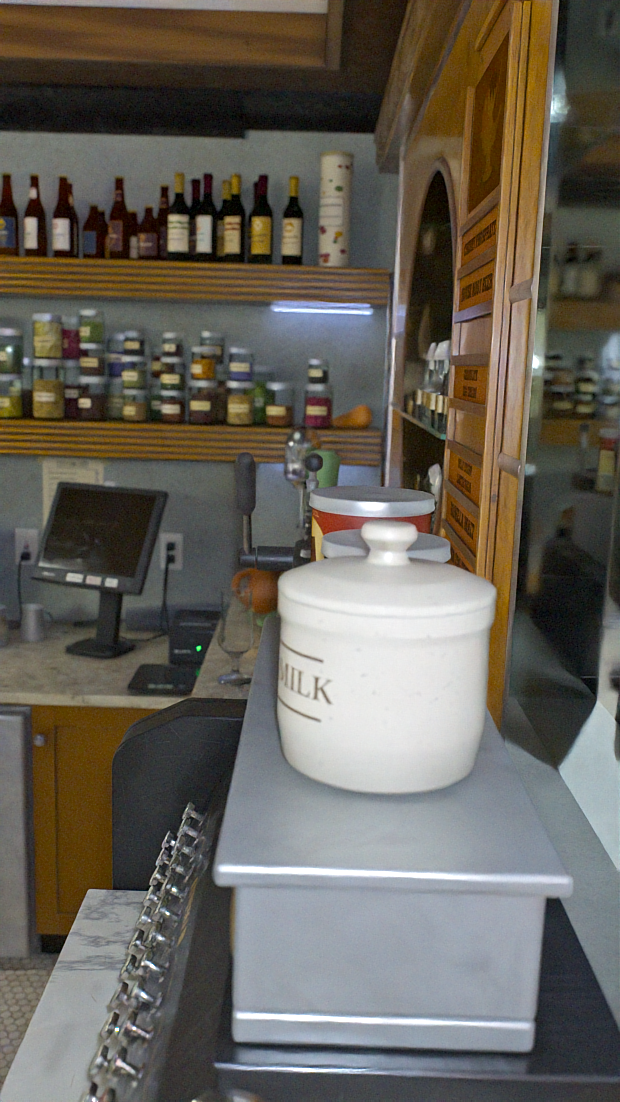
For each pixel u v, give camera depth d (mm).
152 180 2994
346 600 540
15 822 2606
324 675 553
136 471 3158
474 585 571
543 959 590
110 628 2939
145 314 3067
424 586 551
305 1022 504
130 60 2543
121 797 1002
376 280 2801
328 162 2839
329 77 2659
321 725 558
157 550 3204
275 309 3028
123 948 917
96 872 2675
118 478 3162
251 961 498
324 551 733
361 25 2245
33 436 2892
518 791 575
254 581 2653
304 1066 494
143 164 2986
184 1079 526
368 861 488
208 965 622
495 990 500
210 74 2666
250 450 2893
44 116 2922
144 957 700
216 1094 494
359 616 536
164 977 695
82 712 2584
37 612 3002
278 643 864
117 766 996
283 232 2839
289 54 2534
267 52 2534
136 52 2537
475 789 576
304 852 495
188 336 3078
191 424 2918
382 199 2997
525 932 493
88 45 2535
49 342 2871
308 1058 499
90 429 2892
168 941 733
